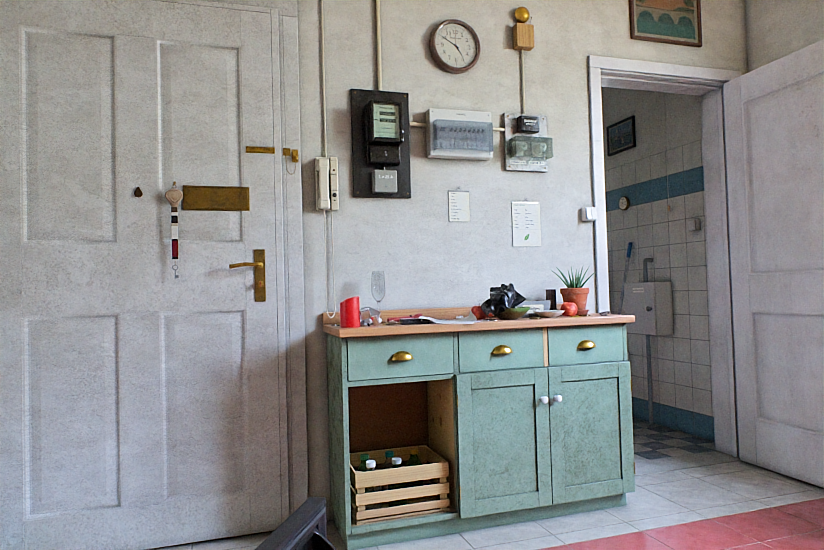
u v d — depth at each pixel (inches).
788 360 111.82
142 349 88.49
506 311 94.85
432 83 105.62
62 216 86.02
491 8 109.71
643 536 88.06
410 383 102.09
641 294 153.25
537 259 110.78
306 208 98.04
